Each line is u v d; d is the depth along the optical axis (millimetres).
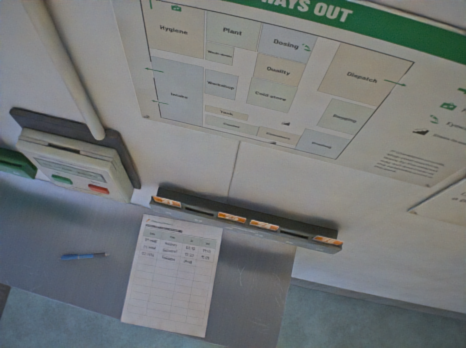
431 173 526
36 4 361
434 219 701
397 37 318
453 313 1762
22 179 1129
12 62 522
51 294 1034
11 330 1811
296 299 1936
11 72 551
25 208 1103
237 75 429
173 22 370
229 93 466
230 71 425
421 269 1084
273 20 338
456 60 322
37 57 496
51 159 710
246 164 672
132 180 862
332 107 441
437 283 1216
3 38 468
